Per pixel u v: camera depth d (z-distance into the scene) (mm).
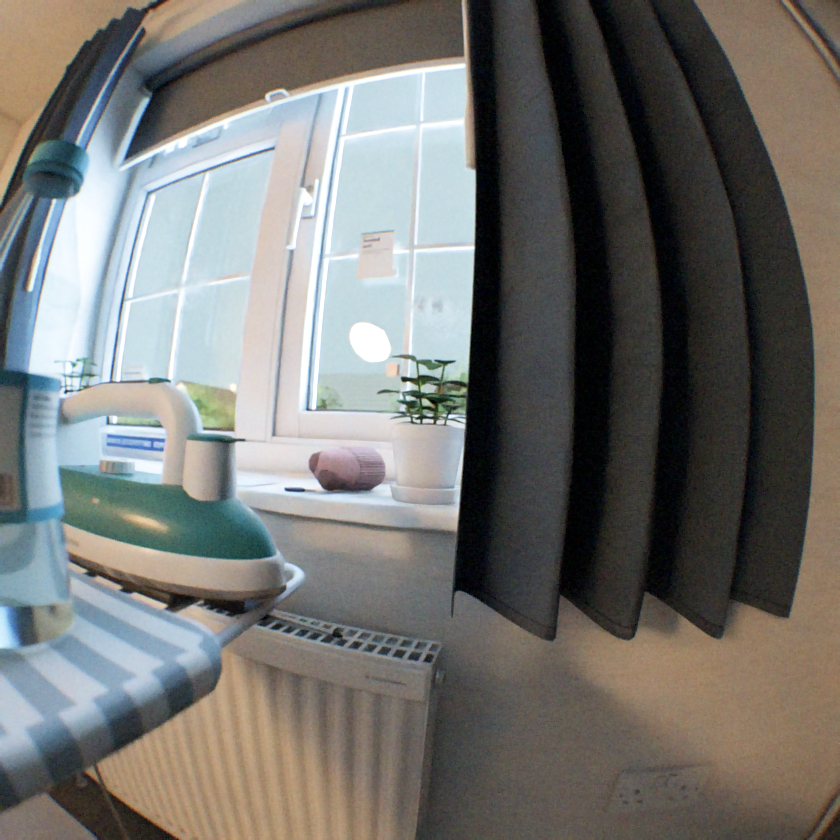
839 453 353
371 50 694
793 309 283
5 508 108
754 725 359
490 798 457
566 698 442
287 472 775
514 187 358
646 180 396
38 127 673
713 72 298
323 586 532
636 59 342
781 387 305
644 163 394
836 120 315
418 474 496
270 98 747
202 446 266
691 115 273
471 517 416
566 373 297
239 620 237
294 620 465
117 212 965
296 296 801
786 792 313
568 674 444
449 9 652
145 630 159
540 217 322
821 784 287
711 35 268
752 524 331
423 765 395
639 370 302
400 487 499
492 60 437
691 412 350
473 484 419
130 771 536
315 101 806
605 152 327
